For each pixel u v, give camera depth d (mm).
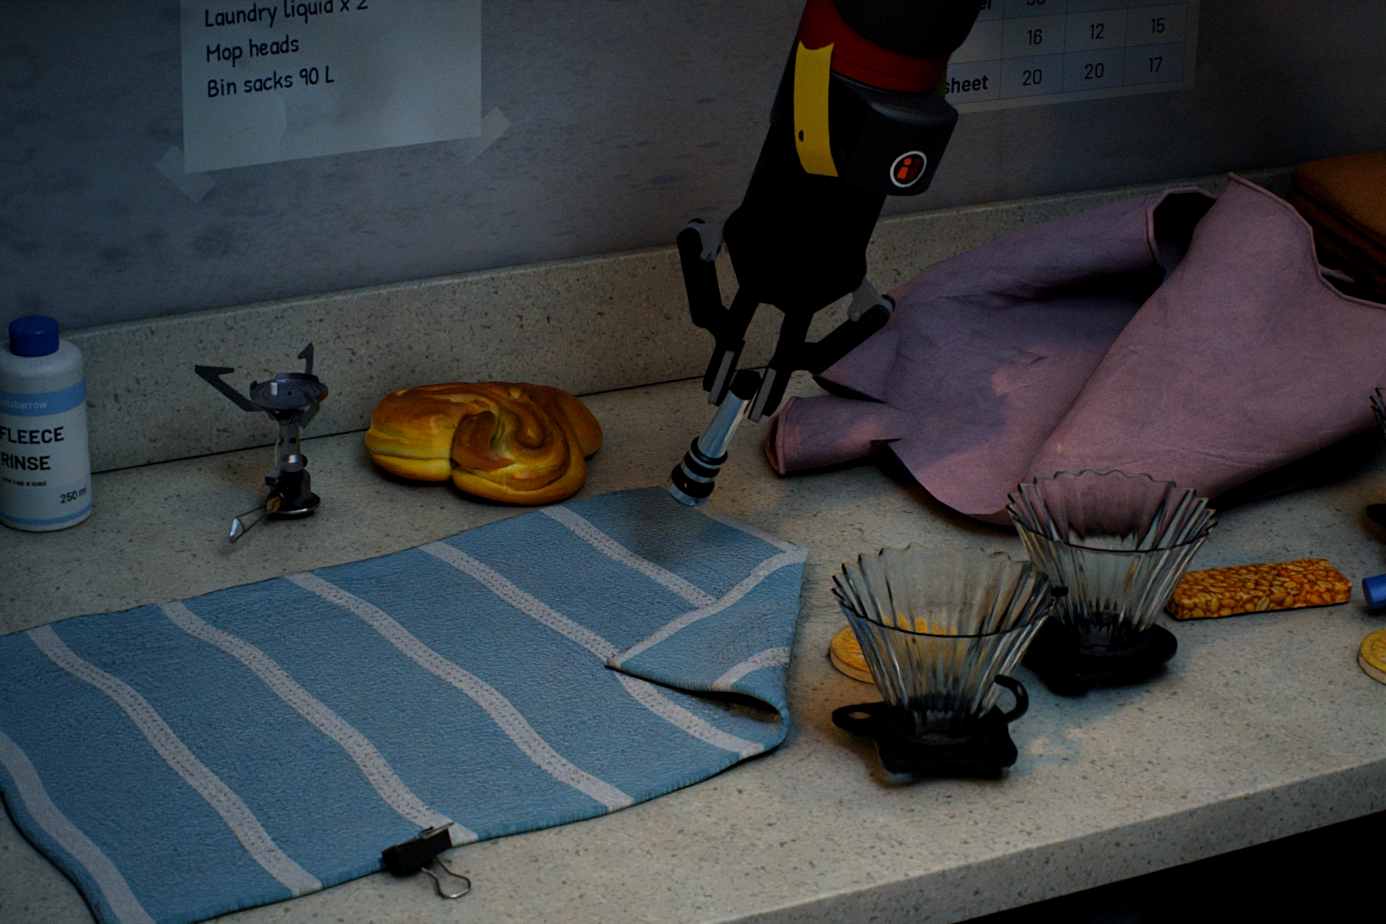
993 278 2115
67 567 1912
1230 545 1984
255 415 2088
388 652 1806
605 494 2018
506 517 2000
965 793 1671
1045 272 2116
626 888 1570
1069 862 1636
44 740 1690
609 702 1754
